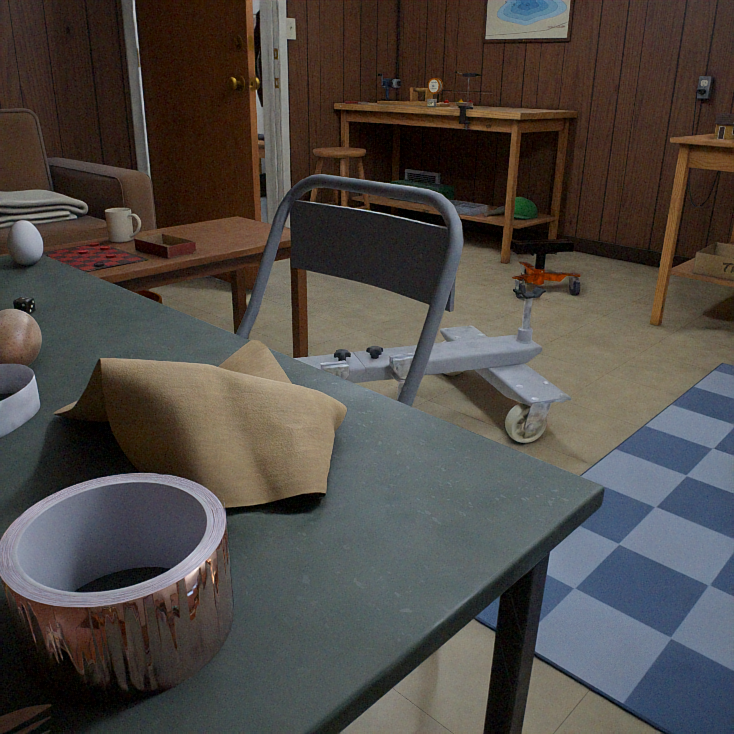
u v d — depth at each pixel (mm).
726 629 1255
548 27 3849
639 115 3646
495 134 4290
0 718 245
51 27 3032
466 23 4210
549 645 1221
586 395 2223
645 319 2951
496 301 3157
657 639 1233
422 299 1051
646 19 3480
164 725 255
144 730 253
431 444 460
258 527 372
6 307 720
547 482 418
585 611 1301
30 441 455
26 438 459
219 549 280
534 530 373
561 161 3941
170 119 3315
